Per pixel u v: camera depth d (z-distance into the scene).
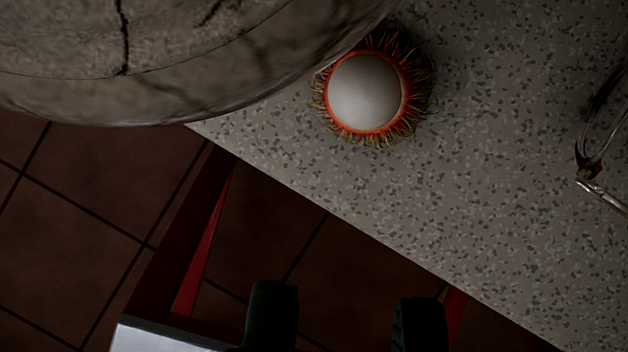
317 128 0.449
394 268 1.428
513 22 0.433
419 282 1.432
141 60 0.213
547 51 0.436
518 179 0.452
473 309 1.440
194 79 0.234
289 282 1.441
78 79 0.218
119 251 1.439
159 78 0.233
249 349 0.213
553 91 0.440
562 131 0.445
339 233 1.418
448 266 0.464
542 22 0.433
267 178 1.400
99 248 1.439
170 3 0.201
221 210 1.279
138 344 0.672
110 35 0.207
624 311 0.467
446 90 0.442
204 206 0.939
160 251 0.804
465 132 0.447
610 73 0.437
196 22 0.209
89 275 1.450
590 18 0.431
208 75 0.234
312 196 0.459
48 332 1.477
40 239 1.438
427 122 0.446
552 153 0.448
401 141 0.449
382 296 1.440
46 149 1.402
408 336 0.227
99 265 1.446
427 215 0.458
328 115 0.433
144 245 1.435
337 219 1.412
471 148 0.449
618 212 0.415
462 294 1.292
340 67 0.415
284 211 1.412
